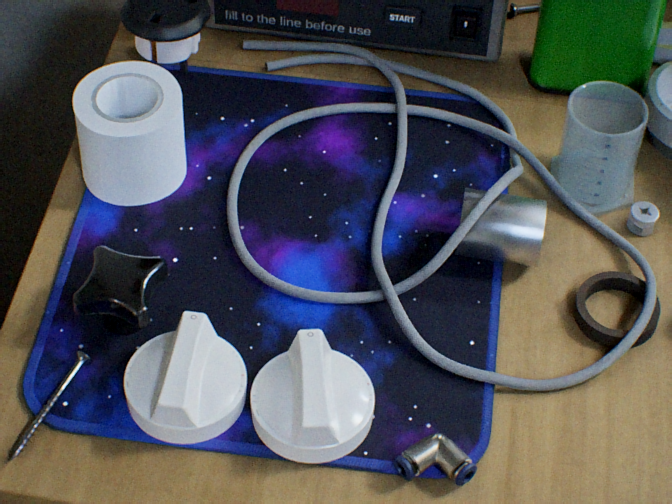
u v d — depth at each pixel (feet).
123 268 2.236
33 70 4.195
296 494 2.108
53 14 4.021
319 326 2.305
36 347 2.262
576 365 2.277
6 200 4.646
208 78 2.688
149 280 2.233
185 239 2.421
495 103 2.675
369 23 2.691
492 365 2.262
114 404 2.195
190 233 2.430
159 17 2.580
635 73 2.630
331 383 2.153
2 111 4.342
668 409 2.224
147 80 2.433
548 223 2.477
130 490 2.104
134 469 2.129
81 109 2.384
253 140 2.556
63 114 4.312
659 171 2.568
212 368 2.170
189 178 2.515
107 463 2.134
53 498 2.094
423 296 2.352
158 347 2.203
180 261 2.388
